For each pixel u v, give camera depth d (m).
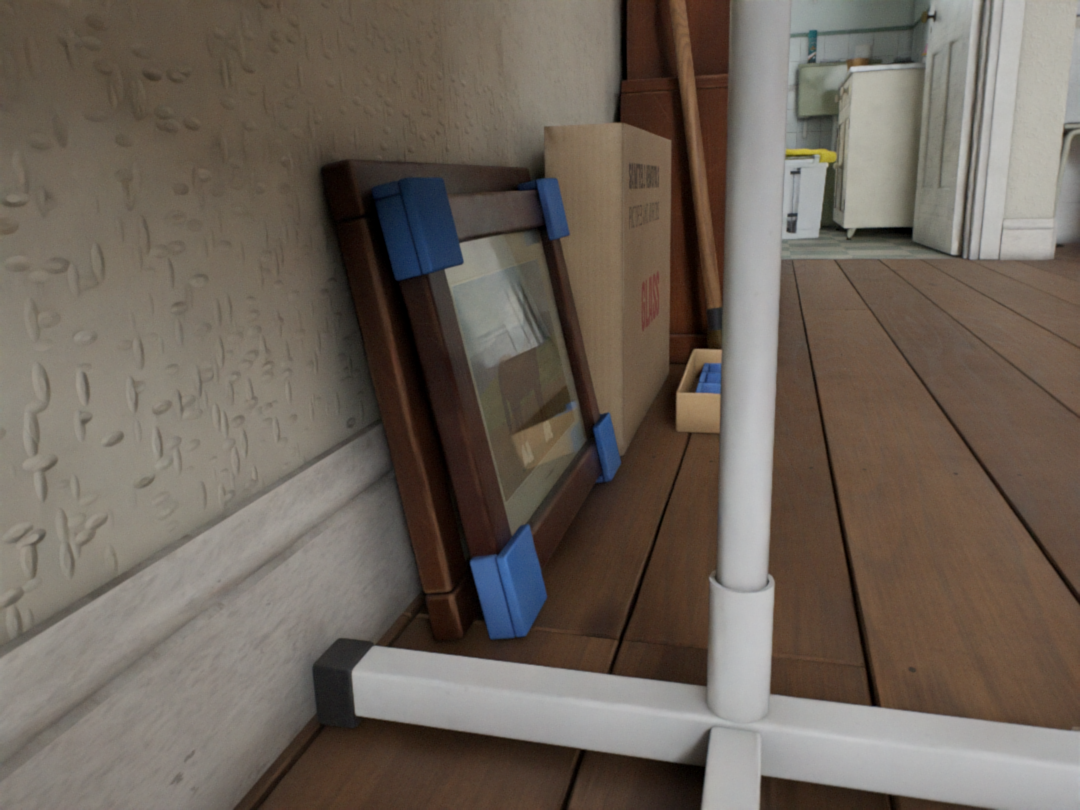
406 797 0.437
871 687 0.533
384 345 0.539
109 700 0.346
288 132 0.490
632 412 1.021
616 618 0.611
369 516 0.568
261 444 0.475
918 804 0.421
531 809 0.426
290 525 0.476
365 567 0.565
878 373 1.346
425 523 0.562
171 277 0.399
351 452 0.560
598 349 0.947
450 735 0.485
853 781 0.419
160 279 0.392
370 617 0.575
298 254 0.505
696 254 1.412
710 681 0.434
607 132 0.889
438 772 0.455
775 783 0.439
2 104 0.309
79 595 0.352
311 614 0.500
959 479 0.868
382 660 0.492
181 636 0.390
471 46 0.773
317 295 0.528
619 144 0.889
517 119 0.917
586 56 1.229
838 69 5.532
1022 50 2.896
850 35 5.649
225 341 0.440
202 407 0.424
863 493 0.838
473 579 0.607
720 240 1.397
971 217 3.094
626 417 0.978
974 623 0.590
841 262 3.127
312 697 0.504
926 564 0.681
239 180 0.447
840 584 0.652
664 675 0.538
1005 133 2.955
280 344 0.490
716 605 0.420
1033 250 3.015
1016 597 0.624
